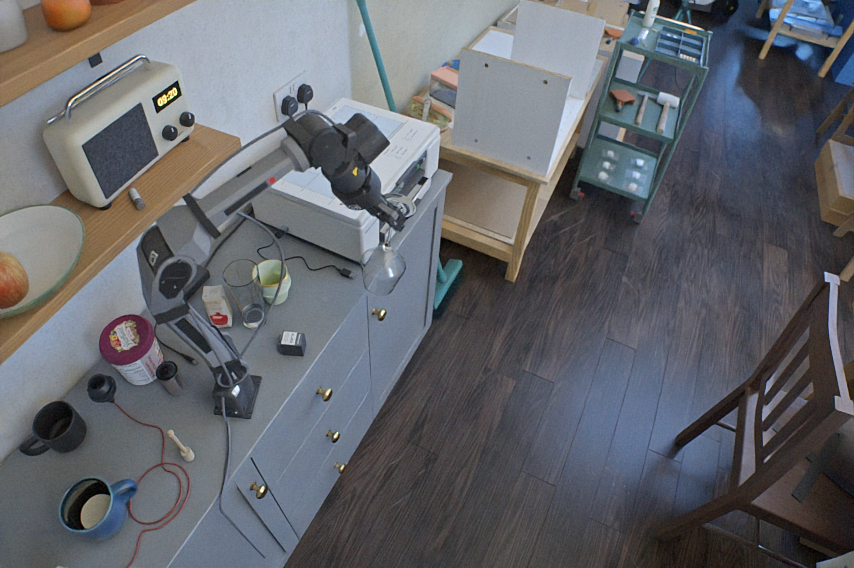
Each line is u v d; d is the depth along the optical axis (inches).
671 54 78.88
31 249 29.45
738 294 89.52
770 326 84.80
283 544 53.62
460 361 79.35
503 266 92.33
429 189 56.85
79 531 29.51
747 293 89.73
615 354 80.66
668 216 102.84
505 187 96.03
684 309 86.94
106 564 31.05
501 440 71.02
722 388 76.60
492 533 62.58
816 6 168.86
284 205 48.35
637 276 91.70
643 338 82.77
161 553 31.83
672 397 75.60
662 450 69.95
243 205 28.12
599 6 127.52
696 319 85.54
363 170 32.71
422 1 73.99
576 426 72.49
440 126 76.64
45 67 22.23
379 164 49.94
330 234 47.97
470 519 63.74
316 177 48.44
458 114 71.60
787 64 157.90
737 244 98.23
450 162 100.44
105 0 26.32
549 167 71.96
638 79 138.82
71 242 29.48
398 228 36.16
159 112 33.25
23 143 29.66
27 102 28.92
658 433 71.70
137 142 32.26
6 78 21.04
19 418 36.23
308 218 47.92
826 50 167.66
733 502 48.92
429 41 81.95
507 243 86.93
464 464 68.64
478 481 67.10
